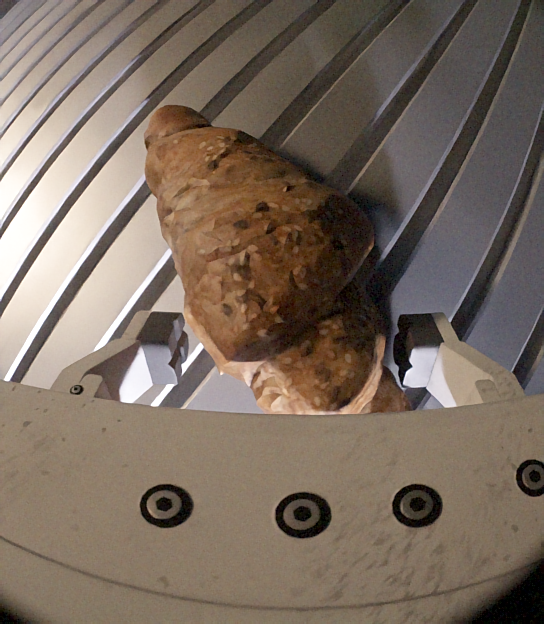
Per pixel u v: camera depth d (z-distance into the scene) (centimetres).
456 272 12.5
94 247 16.2
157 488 5.1
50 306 15.9
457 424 5.6
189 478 5.3
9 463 5.3
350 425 6.1
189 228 10.5
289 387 9.3
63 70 20.1
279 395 9.6
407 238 14.3
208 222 9.9
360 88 15.1
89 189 16.8
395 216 13.5
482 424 5.5
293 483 5.1
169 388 13.8
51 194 17.3
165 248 15.1
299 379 9.2
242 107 16.0
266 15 17.5
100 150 17.3
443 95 14.2
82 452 5.7
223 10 18.3
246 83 17.6
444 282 12.5
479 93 14.0
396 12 17.3
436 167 13.5
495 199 12.7
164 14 19.4
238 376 10.6
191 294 10.4
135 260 15.3
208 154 11.3
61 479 5.1
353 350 9.2
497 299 11.8
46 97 19.8
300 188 9.9
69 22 22.1
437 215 13.2
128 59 18.8
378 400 9.7
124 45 19.3
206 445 5.9
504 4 14.8
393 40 15.4
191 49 17.8
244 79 17.2
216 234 9.7
